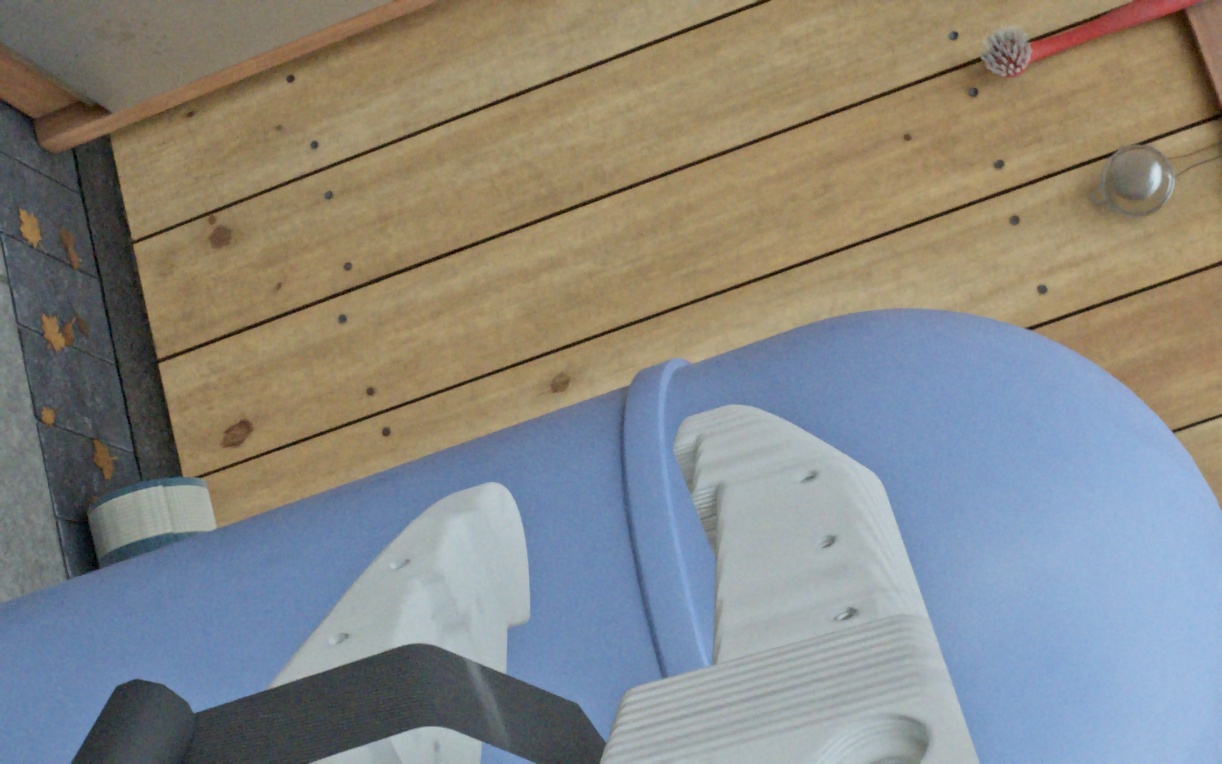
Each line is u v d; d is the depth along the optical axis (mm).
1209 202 2196
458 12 2477
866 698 112
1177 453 1435
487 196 2421
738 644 146
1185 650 1349
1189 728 1354
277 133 2511
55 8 2213
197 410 2470
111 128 2505
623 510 1388
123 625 1499
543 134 2417
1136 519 1353
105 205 2618
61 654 1503
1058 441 1361
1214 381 2160
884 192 2295
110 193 2644
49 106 2480
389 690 129
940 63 2305
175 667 1450
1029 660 1300
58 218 2487
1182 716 1347
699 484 168
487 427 2367
